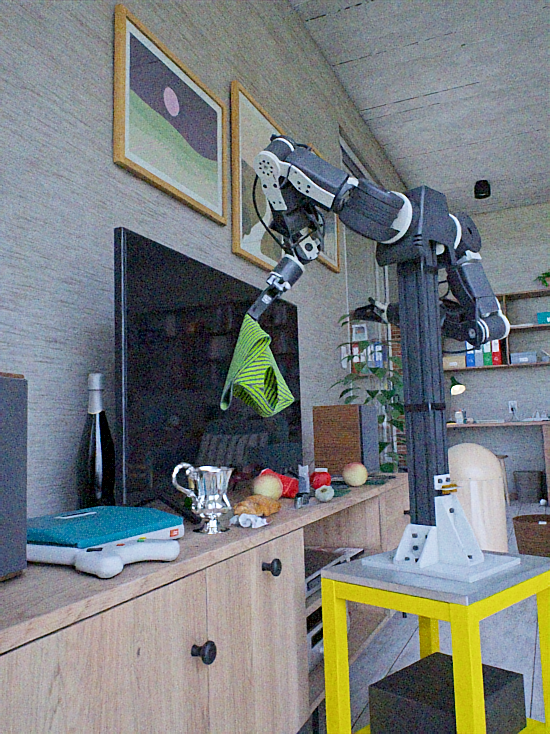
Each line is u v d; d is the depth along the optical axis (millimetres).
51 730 668
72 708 698
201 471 1165
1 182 1361
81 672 714
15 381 850
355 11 3231
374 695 1197
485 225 6366
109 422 1636
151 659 836
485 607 1049
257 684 1112
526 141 4795
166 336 1402
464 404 6312
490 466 3148
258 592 1141
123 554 883
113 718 759
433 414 1265
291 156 1210
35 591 773
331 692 1199
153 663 839
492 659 1985
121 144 1722
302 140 3172
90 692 726
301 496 1623
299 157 1208
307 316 3060
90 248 1615
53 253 1491
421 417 1260
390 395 2978
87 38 1664
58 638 686
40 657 661
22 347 1383
